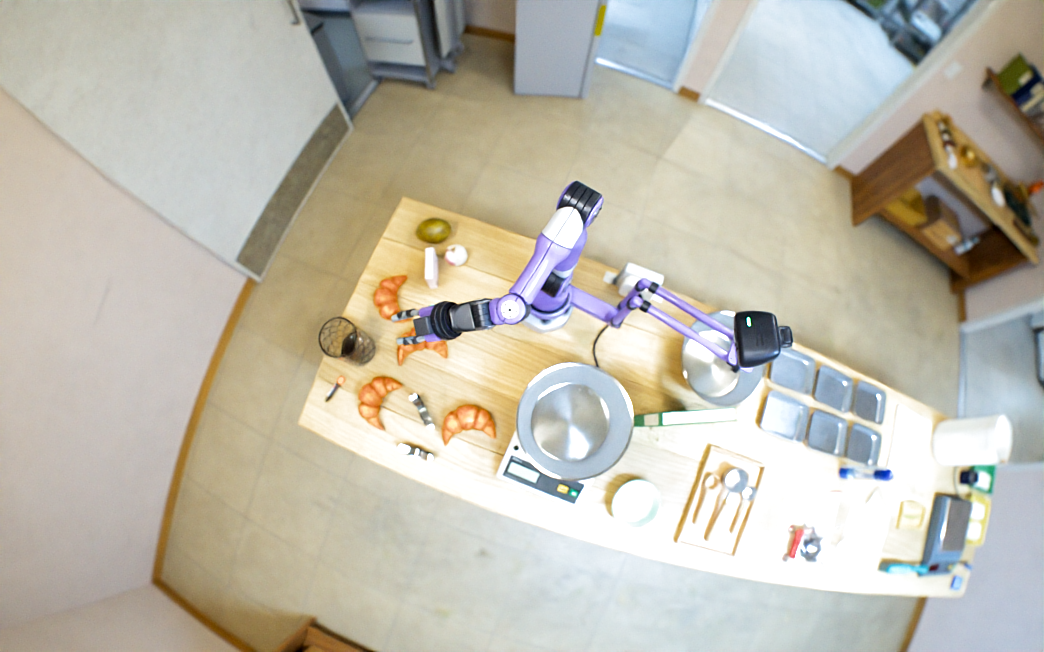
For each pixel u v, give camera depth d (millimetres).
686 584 1642
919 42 3255
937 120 1470
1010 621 821
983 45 912
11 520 564
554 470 829
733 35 1782
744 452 976
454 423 918
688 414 760
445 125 2196
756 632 1569
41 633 529
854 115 2533
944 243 1933
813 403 1018
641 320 1052
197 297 1507
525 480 905
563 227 613
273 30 1229
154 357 1318
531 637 1552
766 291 2039
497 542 1667
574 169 2155
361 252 1972
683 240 2082
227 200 1449
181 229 1255
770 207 2184
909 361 1993
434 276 1002
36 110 470
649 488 919
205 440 1677
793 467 970
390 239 1075
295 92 1561
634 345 1034
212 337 1686
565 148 2190
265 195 1686
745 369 697
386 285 992
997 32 793
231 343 1815
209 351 1687
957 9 2265
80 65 545
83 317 904
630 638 1564
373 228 2009
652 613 1600
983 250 1854
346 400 961
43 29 365
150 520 1382
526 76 2117
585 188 611
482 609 1579
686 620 1591
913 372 1976
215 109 1167
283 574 1545
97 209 852
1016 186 1377
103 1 498
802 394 998
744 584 1642
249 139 1425
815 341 1984
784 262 2094
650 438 977
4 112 380
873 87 2706
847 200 2266
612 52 2443
